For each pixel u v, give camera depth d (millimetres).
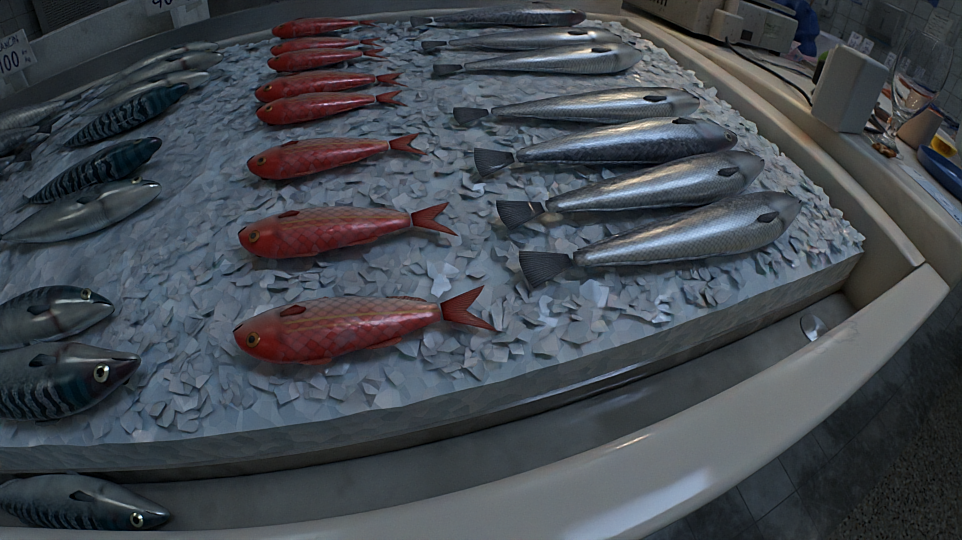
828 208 357
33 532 97
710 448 167
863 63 308
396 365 228
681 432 174
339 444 235
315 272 256
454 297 239
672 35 639
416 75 428
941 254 272
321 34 531
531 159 326
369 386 217
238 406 199
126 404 179
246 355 213
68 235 233
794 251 307
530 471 164
